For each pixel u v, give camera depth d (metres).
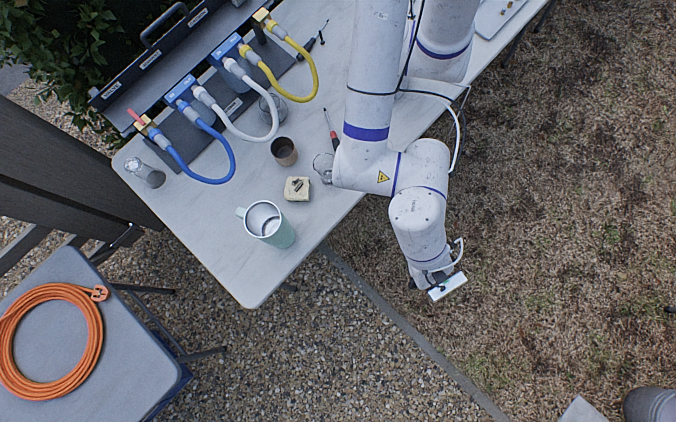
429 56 1.111
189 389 1.908
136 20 1.421
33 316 1.288
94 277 1.308
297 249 1.292
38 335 1.272
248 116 1.421
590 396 1.797
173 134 1.409
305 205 1.327
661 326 1.852
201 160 1.389
